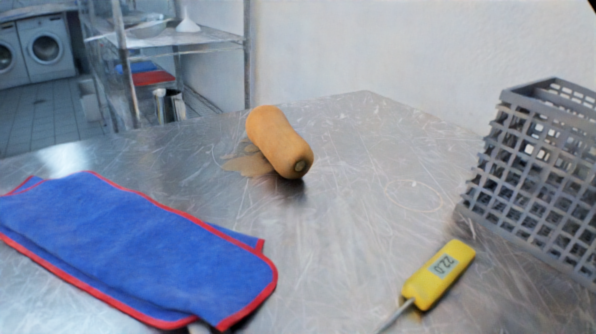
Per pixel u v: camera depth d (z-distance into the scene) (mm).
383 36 680
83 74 4289
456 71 569
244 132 484
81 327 205
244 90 1202
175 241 268
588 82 392
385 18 660
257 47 1125
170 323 202
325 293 241
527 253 285
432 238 299
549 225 263
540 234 274
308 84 949
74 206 301
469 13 512
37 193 315
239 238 276
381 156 438
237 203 332
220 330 205
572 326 216
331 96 658
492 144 285
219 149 433
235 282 235
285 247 280
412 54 635
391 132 512
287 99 1064
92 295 225
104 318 212
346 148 454
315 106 600
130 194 316
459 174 407
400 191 365
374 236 298
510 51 477
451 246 264
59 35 3809
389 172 401
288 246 282
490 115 540
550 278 258
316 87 922
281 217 315
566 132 230
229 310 209
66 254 240
